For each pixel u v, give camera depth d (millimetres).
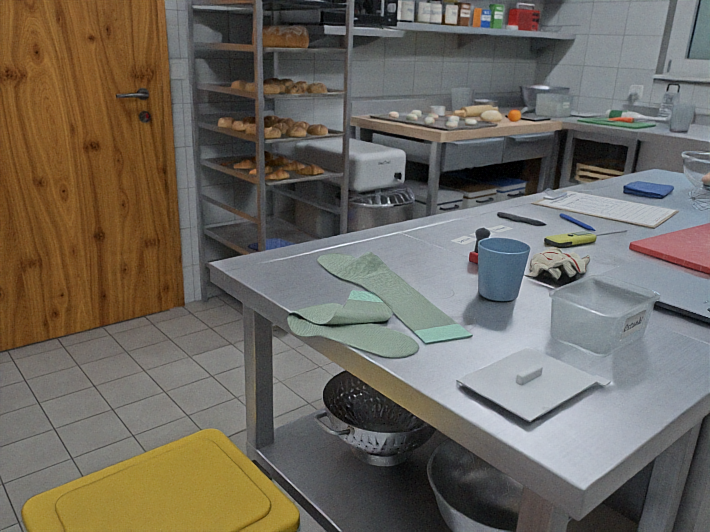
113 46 2533
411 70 3677
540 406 708
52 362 2536
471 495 1059
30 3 2302
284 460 1153
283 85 2639
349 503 1052
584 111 4226
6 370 2463
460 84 3987
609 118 3773
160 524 933
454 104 3965
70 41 2426
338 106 3404
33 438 2061
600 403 735
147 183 2796
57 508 958
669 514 943
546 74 4393
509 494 1060
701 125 3644
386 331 888
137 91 2645
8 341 2604
